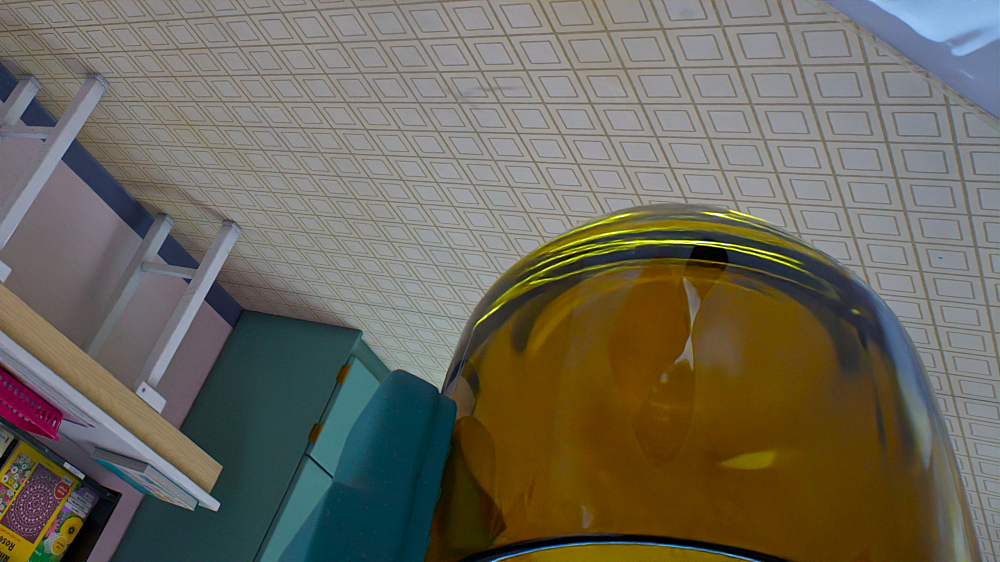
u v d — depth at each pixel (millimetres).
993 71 342
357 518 137
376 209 2273
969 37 336
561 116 1726
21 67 2484
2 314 2159
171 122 2370
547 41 1592
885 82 1367
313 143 2161
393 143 2024
